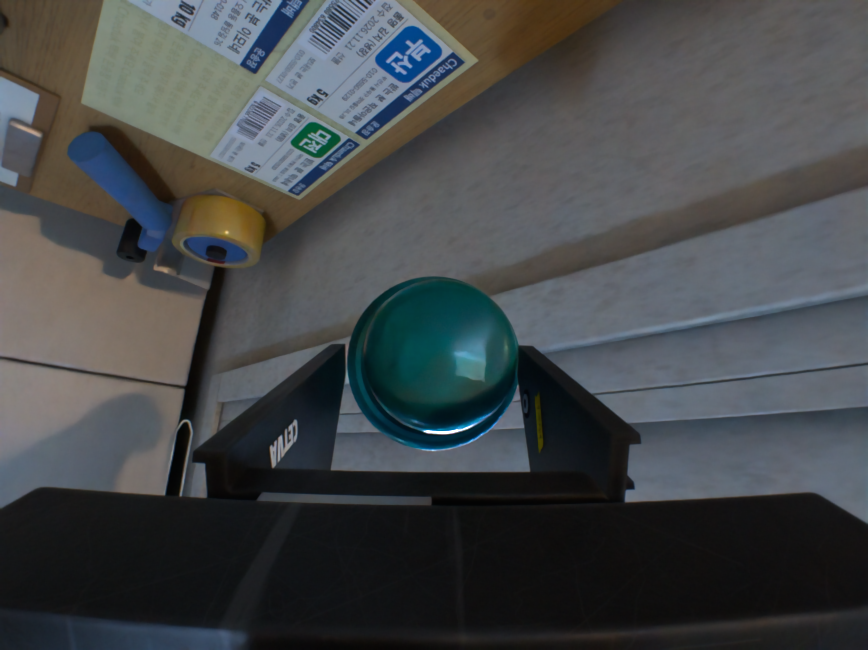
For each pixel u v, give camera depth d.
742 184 0.201
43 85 0.330
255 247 0.503
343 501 0.054
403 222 0.402
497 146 0.339
